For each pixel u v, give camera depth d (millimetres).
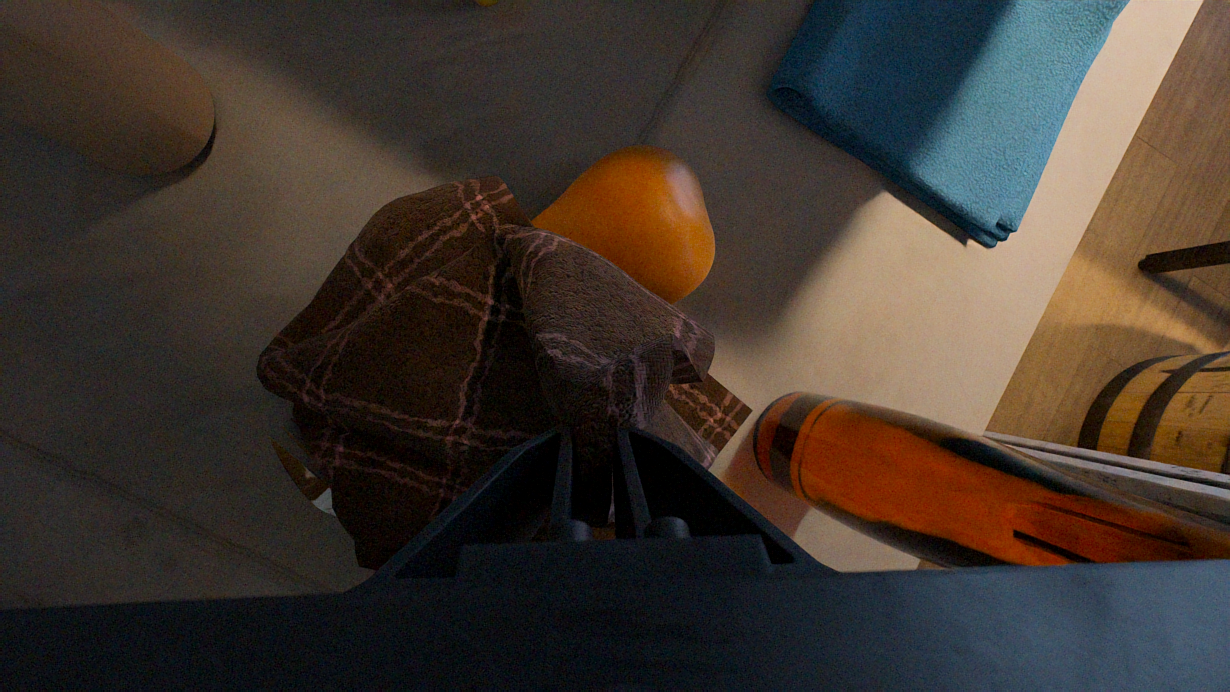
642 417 96
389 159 223
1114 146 269
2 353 204
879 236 252
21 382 204
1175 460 1058
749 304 243
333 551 217
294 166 219
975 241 258
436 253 192
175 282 212
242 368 214
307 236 219
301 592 215
